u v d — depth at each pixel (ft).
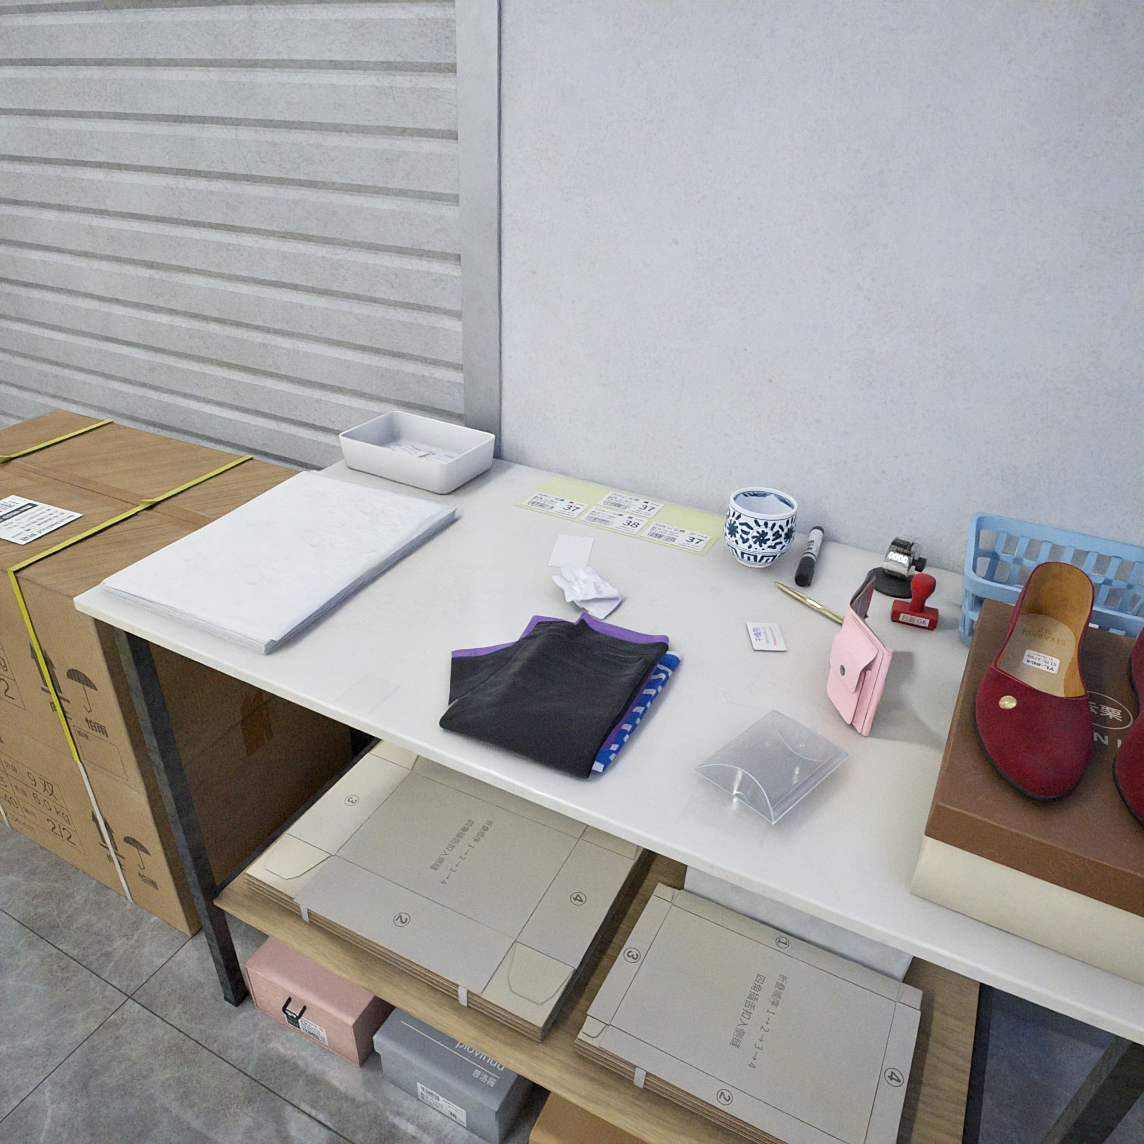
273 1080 3.869
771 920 3.696
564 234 3.525
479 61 3.330
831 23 2.756
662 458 3.791
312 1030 3.988
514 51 3.272
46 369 5.591
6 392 5.933
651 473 3.852
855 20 2.722
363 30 3.493
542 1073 3.194
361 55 3.549
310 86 3.726
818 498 3.539
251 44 3.764
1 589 3.610
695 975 3.458
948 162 2.786
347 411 4.504
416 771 4.413
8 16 4.370
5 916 4.539
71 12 4.166
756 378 3.429
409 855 3.936
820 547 3.486
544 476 3.985
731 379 3.479
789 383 3.376
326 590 2.960
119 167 4.482
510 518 3.598
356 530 3.350
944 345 3.050
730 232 3.216
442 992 3.467
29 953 4.355
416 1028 3.760
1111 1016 1.730
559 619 2.923
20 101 4.588
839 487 3.475
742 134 3.039
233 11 3.744
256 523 3.368
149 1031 4.036
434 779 4.368
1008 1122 3.816
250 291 4.445
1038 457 3.071
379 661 2.700
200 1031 4.052
